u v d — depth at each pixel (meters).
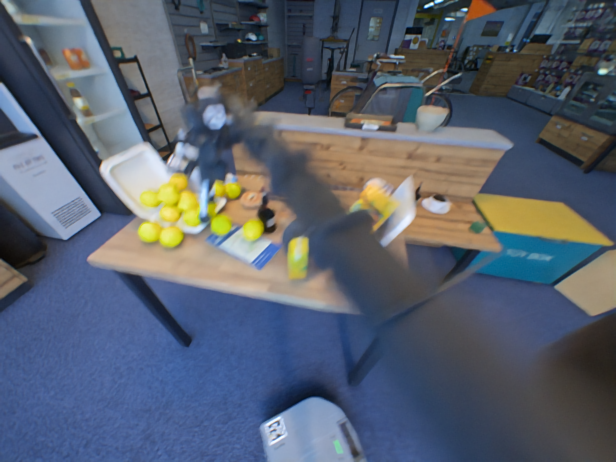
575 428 0.074
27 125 1.388
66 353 1.106
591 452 0.069
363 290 0.116
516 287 1.476
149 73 2.551
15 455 0.840
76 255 1.583
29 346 1.126
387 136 1.255
